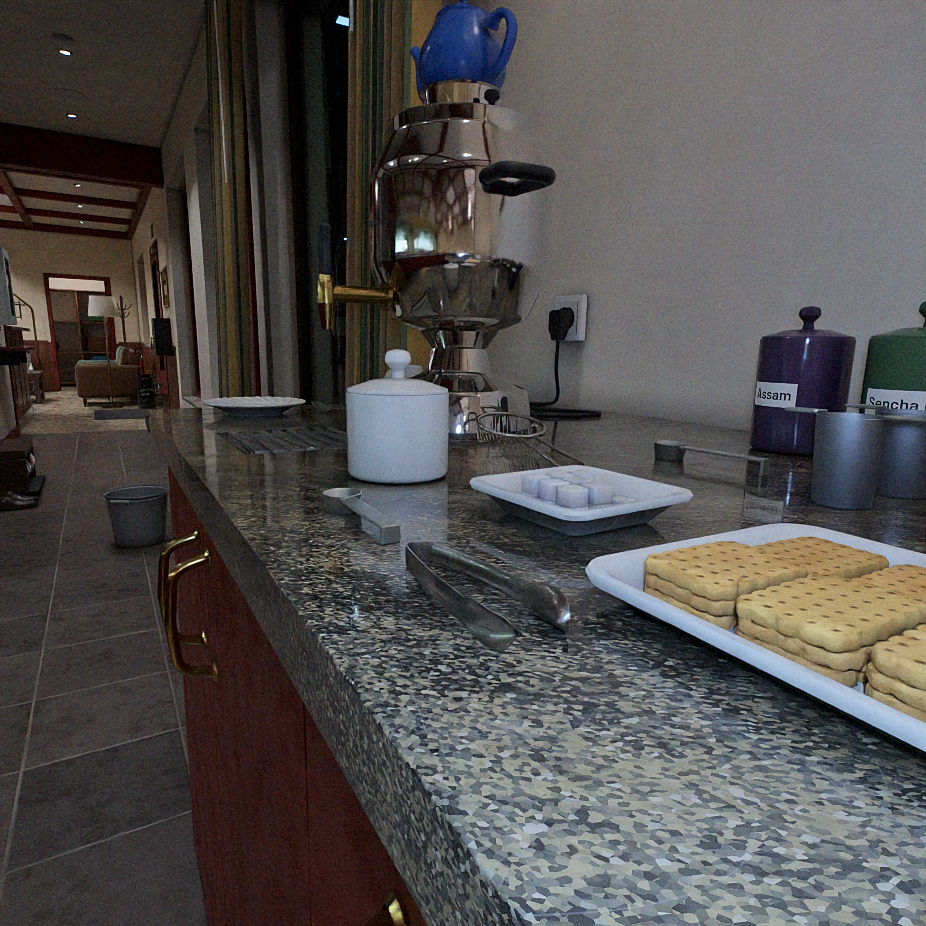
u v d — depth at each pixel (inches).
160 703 69.80
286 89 119.82
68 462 202.76
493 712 7.66
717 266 35.23
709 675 8.63
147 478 181.47
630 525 15.53
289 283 126.06
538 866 5.44
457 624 10.04
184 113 197.65
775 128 31.77
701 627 8.70
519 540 14.40
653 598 9.59
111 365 368.08
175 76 189.42
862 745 7.20
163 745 62.67
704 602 9.65
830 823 6.02
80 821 52.95
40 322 453.48
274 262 124.01
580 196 44.43
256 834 20.89
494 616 9.24
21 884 47.03
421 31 48.47
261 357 135.42
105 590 100.70
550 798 6.24
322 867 13.55
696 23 35.28
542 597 10.09
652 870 5.43
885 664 7.40
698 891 5.24
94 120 229.73
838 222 29.49
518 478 17.45
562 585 11.74
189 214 208.12
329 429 32.26
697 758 6.89
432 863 6.38
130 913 44.67
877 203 28.02
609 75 41.18
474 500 18.03
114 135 245.80
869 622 8.28
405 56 47.84
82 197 352.00
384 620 10.14
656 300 39.19
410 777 6.71
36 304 450.61
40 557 115.39
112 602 96.17
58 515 142.56
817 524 16.17
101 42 169.59
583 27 42.92
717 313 35.46
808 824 6.00
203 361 210.02
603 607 10.79
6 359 214.42
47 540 125.02
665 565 10.27
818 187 30.16
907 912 5.12
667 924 4.94
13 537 126.63
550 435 31.37
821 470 18.01
